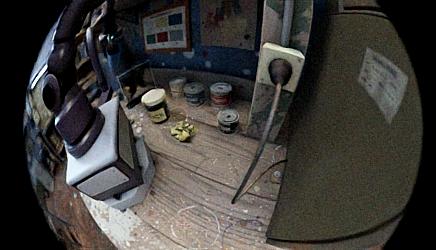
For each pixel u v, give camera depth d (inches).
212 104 19.18
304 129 9.87
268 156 13.96
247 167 13.10
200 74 20.27
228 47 17.55
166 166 12.92
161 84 25.21
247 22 13.42
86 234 15.25
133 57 25.31
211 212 9.96
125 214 8.50
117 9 9.41
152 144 14.79
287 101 10.70
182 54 21.09
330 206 3.12
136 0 9.93
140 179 8.75
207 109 19.23
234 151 14.44
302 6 4.52
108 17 6.08
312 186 5.38
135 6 13.15
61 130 3.37
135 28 18.44
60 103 2.88
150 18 15.90
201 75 20.34
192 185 11.69
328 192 3.74
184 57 21.46
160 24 16.78
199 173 12.60
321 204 3.81
